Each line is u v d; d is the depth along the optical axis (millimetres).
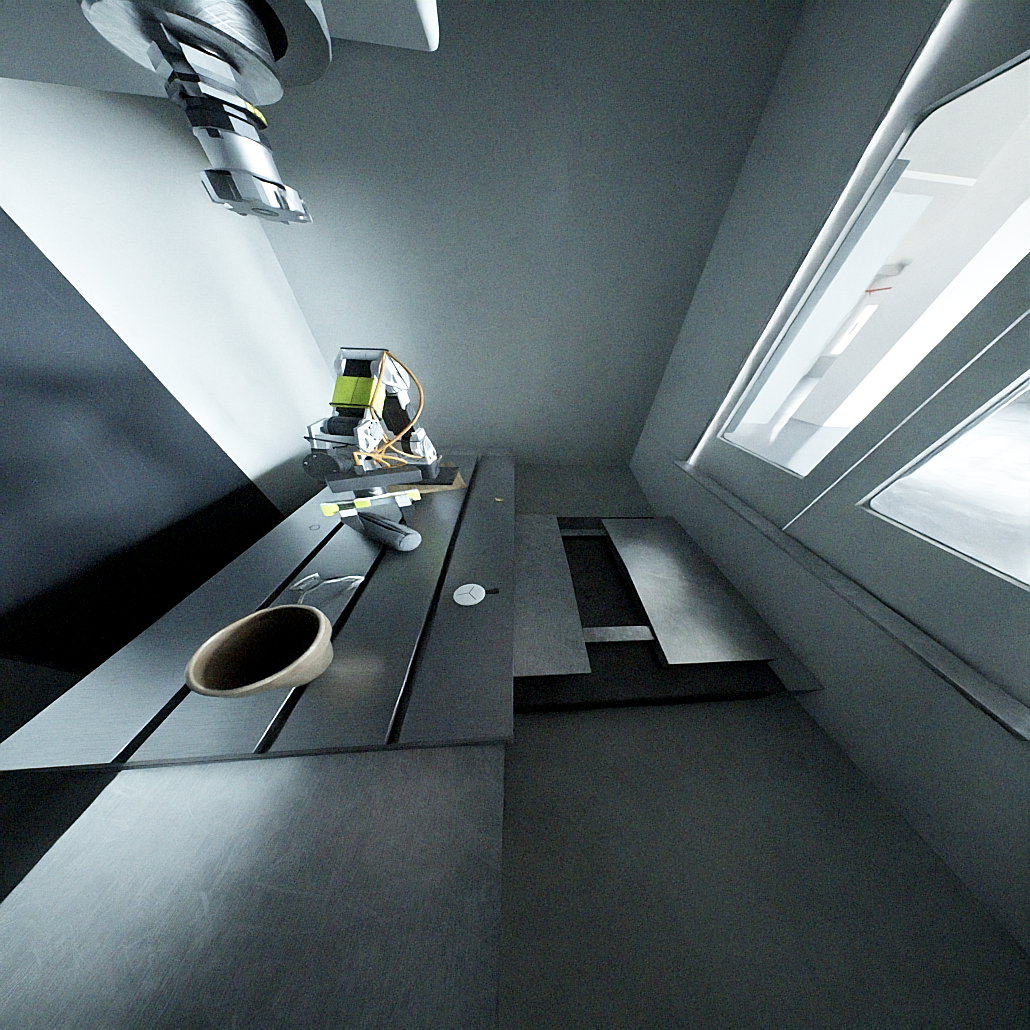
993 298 427
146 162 618
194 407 712
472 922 275
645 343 1220
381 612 431
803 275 709
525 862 438
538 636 649
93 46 264
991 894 410
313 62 254
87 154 533
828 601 625
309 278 999
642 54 718
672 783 535
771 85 763
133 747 292
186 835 304
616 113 782
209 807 322
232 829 305
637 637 688
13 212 455
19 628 448
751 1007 340
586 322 1149
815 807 511
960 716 439
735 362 891
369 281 1015
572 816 488
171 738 289
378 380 485
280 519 946
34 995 231
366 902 275
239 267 827
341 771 349
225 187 259
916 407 509
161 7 189
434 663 369
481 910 282
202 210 729
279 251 944
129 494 576
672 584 819
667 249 998
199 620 404
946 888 430
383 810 327
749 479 871
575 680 620
